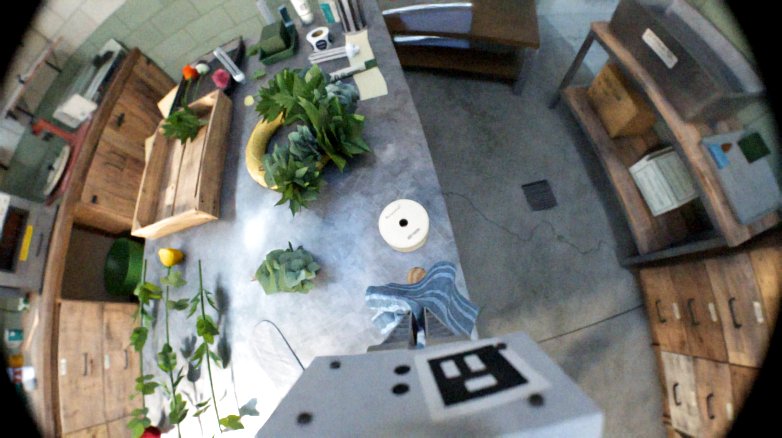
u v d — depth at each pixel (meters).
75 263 1.138
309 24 0.754
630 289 1.033
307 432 0.072
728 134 0.531
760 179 0.471
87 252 1.242
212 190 0.546
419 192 0.476
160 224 0.507
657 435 0.746
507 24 1.186
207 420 0.407
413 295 0.270
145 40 1.329
